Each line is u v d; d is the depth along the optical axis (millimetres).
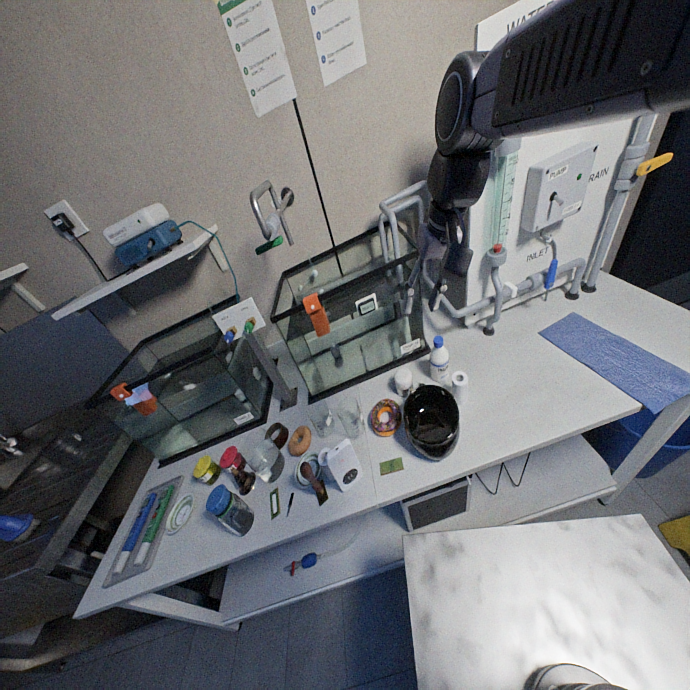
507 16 435
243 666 1039
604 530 499
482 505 977
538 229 608
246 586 1084
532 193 581
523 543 529
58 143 663
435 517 932
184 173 739
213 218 813
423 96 731
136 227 656
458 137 198
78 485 801
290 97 685
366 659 927
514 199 609
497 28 441
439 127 216
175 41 601
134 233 664
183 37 599
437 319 921
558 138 551
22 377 1000
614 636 414
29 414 1100
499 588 498
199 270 894
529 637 444
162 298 926
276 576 1068
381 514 1084
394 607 995
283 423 844
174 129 684
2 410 1067
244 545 610
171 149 705
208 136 703
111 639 1111
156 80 630
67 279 842
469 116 186
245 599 1052
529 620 457
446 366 691
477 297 750
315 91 688
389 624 967
